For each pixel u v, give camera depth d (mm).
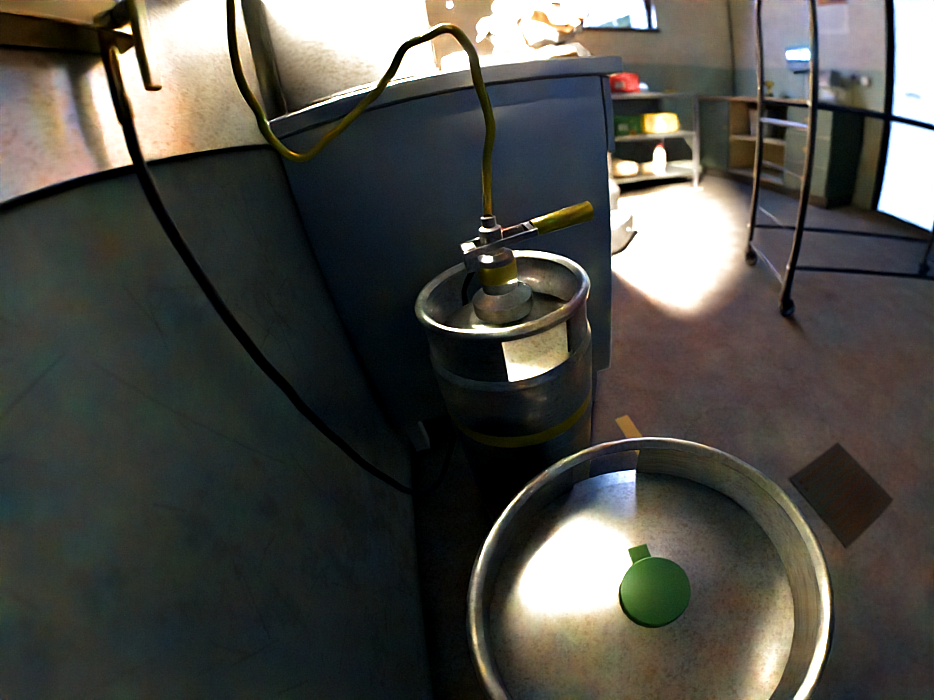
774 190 2519
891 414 630
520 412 422
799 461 647
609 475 442
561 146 580
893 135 1589
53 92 88
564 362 415
